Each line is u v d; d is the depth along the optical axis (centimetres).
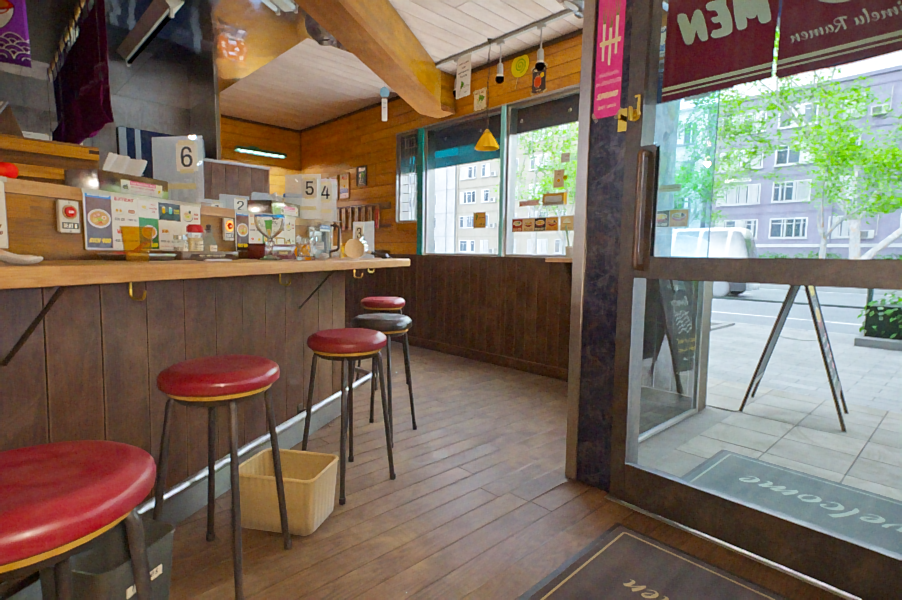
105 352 142.3
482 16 328.7
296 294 235.2
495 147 372.5
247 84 472.9
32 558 62.7
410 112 484.4
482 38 361.6
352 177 564.8
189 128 559.8
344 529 168.0
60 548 64.6
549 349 377.6
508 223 407.3
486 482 203.5
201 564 149.4
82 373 136.2
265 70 435.1
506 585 141.4
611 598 136.4
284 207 235.4
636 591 139.5
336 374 277.8
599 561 152.3
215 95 499.6
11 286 89.4
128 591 108.7
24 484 69.6
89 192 141.8
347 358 186.7
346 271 583.9
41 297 125.4
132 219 155.1
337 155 585.8
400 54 332.2
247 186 416.2
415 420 261.6
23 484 69.6
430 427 265.9
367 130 538.7
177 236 163.4
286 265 169.8
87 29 265.9
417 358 438.4
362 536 164.0
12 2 197.8
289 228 237.0
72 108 281.2
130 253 146.9
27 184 126.8
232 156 592.9
